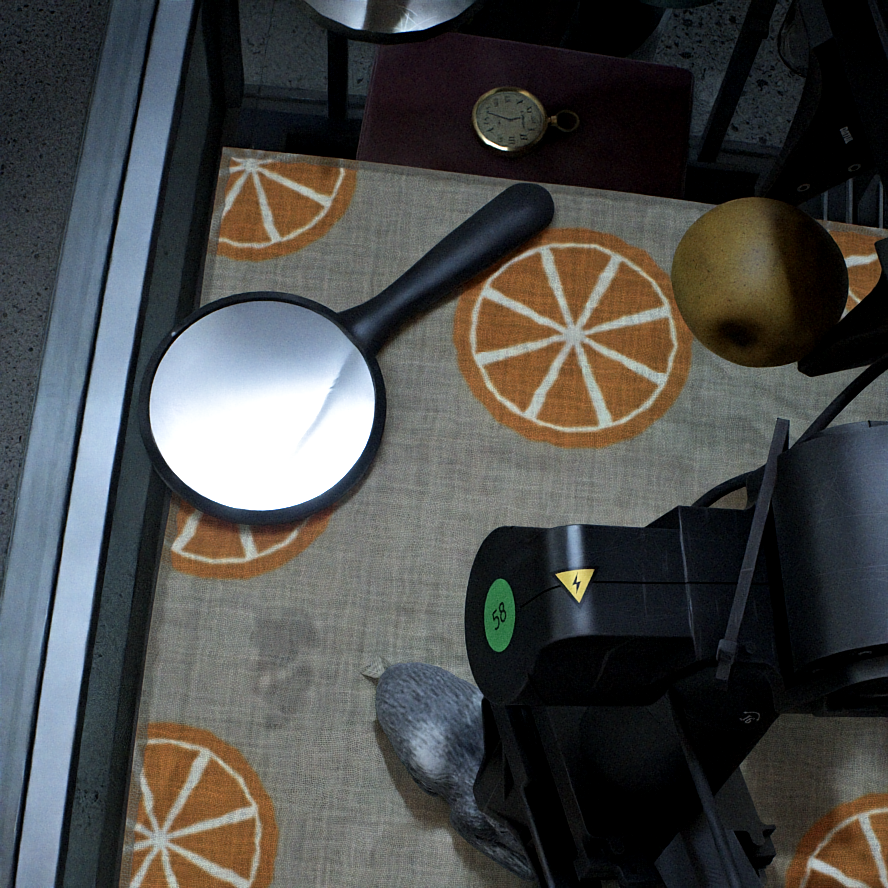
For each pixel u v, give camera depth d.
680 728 0.615
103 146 0.881
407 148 1.101
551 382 0.866
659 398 0.869
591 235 0.886
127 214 0.876
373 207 0.878
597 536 0.558
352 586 0.834
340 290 0.867
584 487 0.855
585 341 0.872
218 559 0.831
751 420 0.870
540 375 0.866
